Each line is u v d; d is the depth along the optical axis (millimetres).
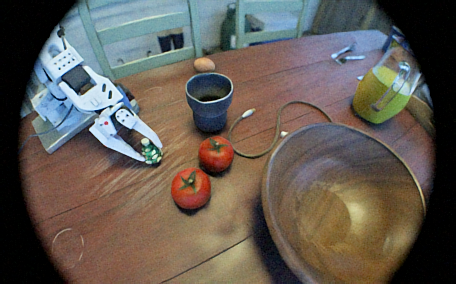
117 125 279
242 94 473
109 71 667
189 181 272
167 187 324
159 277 247
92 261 249
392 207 261
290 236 252
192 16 681
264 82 506
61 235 263
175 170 343
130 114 276
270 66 552
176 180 280
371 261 229
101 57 619
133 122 283
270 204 213
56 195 300
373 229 265
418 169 371
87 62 1510
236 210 308
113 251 260
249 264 263
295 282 251
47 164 332
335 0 1929
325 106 466
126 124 278
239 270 258
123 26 598
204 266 259
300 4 865
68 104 346
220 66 538
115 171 335
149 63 735
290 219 277
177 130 397
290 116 437
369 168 295
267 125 417
